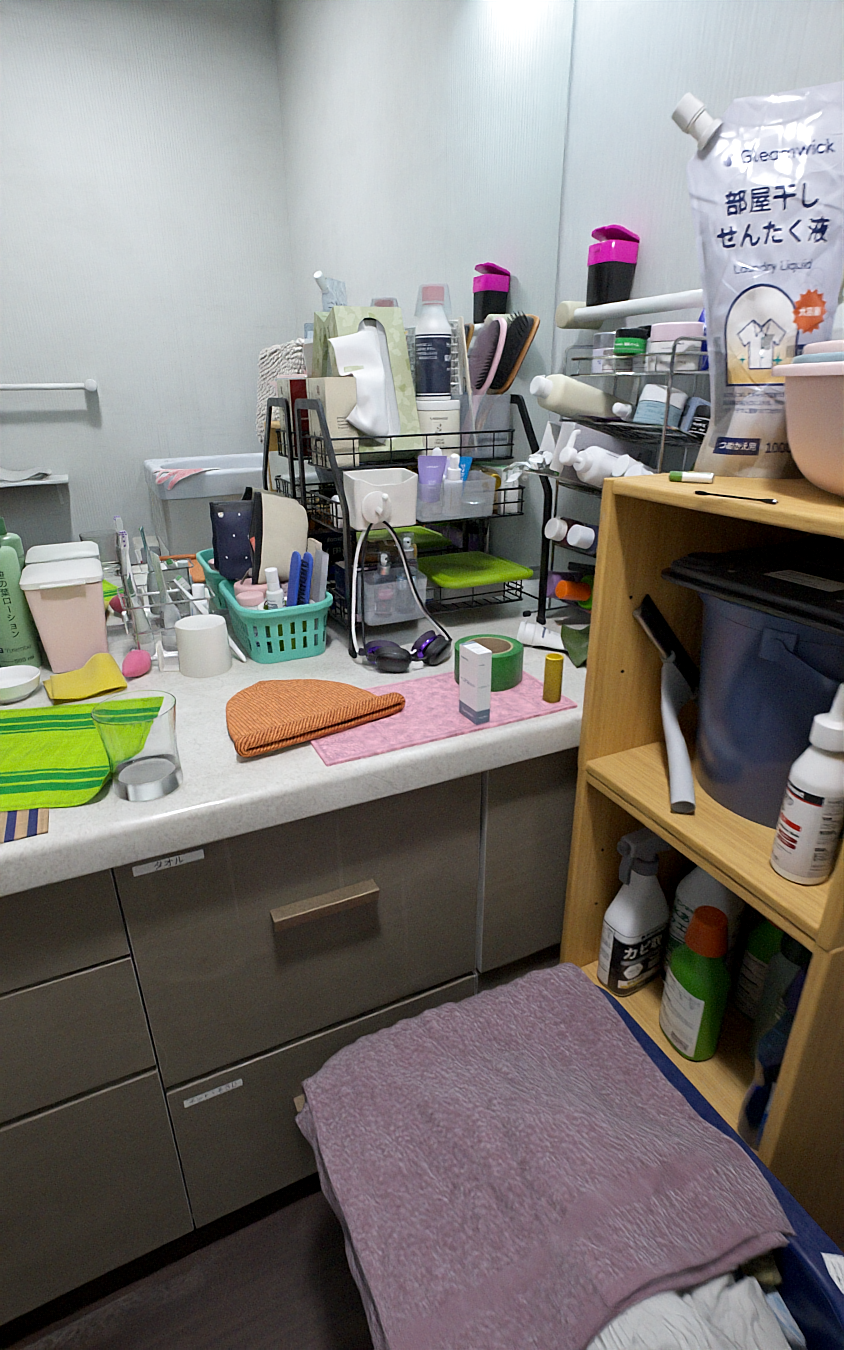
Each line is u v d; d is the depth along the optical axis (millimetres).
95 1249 911
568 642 1085
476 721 854
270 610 1020
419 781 818
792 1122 690
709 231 677
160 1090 862
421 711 896
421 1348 562
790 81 836
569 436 1029
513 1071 768
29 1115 801
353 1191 669
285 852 813
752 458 726
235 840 778
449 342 1102
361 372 1095
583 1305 560
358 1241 630
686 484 695
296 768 777
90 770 776
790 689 663
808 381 555
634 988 970
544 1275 591
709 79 931
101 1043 800
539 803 948
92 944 749
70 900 720
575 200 1195
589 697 839
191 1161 928
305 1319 944
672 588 829
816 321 672
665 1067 798
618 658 833
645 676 864
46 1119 805
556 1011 857
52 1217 861
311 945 881
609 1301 553
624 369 1031
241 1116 937
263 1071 925
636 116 1048
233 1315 950
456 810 902
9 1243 847
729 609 682
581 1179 637
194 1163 932
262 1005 882
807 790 618
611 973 965
